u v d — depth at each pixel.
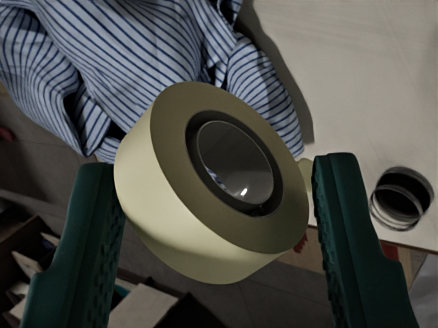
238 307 2.295
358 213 0.113
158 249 0.115
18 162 3.004
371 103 0.361
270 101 0.373
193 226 0.107
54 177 2.783
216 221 0.109
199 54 0.384
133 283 2.762
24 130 2.665
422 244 0.408
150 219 0.112
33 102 0.398
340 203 0.115
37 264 2.967
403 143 0.363
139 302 2.547
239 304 2.272
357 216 0.112
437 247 0.400
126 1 0.346
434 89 0.325
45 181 2.905
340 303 0.103
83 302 0.100
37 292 0.101
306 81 0.386
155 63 0.350
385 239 0.431
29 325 0.097
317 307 1.887
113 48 0.343
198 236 0.108
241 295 2.210
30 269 3.062
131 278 2.776
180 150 0.115
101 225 0.114
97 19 0.336
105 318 0.110
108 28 0.338
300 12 0.354
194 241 0.110
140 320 2.426
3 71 0.397
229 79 0.390
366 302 0.097
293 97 0.403
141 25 0.342
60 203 2.959
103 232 0.113
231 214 0.114
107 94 0.379
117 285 2.827
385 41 0.327
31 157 2.825
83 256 0.108
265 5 0.369
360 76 0.353
